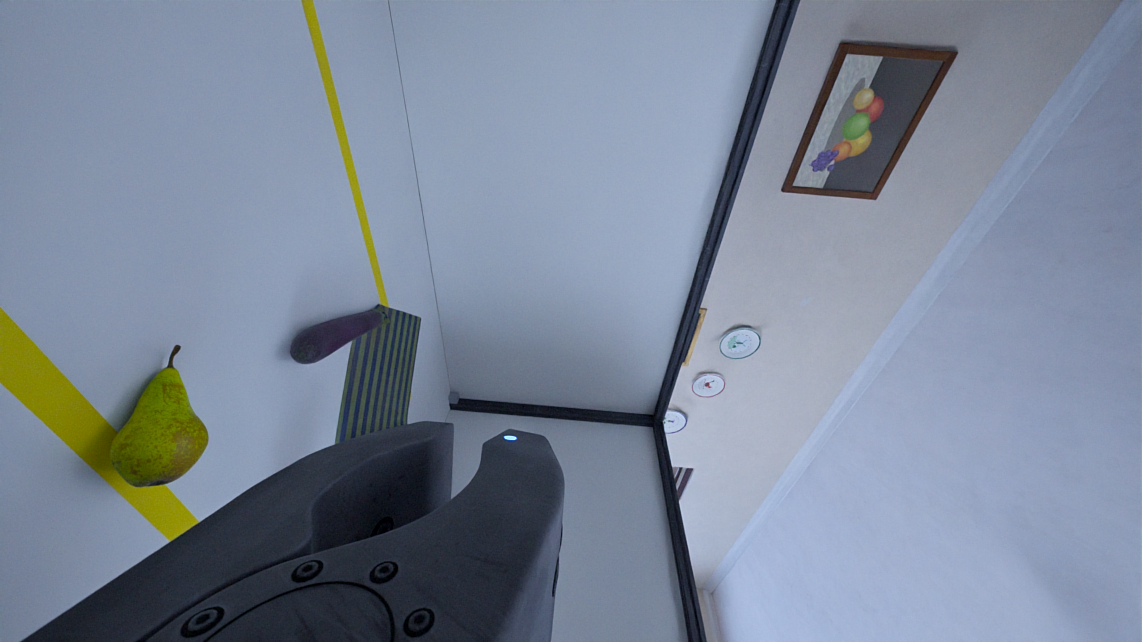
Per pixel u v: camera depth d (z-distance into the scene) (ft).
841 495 6.622
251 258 1.409
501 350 3.655
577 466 3.591
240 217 1.350
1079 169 3.864
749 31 2.186
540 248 3.022
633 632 2.575
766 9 2.128
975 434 4.590
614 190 2.734
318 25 1.650
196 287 1.215
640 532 3.126
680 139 2.523
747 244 5.100
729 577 10.435
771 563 8.527
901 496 5.486
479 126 2.535
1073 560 3.664
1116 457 3.442
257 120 1.386
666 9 2.147
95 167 0.944
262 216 1.442
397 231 2.522
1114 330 3.520
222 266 1.297
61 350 0.911
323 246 1.800
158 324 1.114
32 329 0.860
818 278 5.347
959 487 4.720
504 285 3.234
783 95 4.093
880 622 5.666
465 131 2.557
